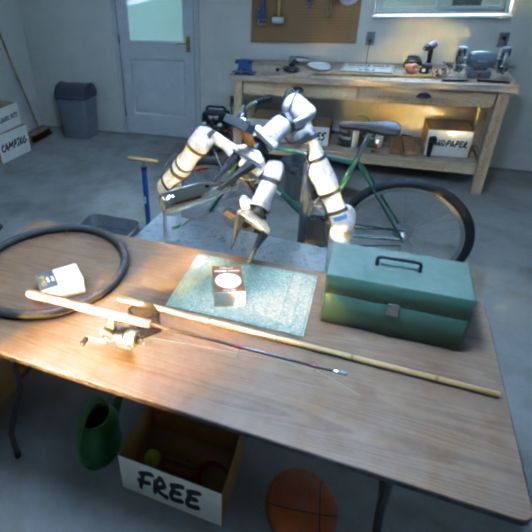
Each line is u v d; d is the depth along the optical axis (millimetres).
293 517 1524
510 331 2457
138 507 1774
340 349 1427
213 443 1974
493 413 1209
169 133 5325
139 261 1893
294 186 3779
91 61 5283
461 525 1661
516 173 4069
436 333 1394
